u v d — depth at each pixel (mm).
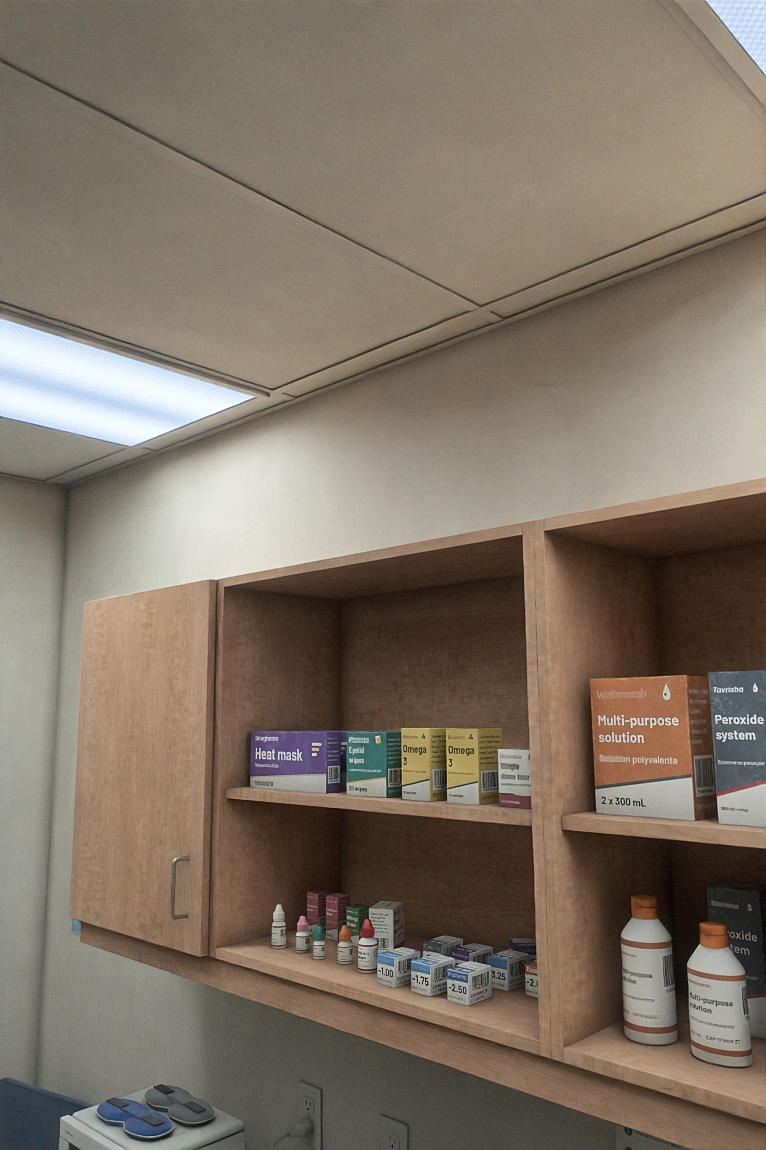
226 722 1728
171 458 2549
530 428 1686
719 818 1095
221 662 1738
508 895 1596
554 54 1048
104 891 1900
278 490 2194
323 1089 1865
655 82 1095
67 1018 2598
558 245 1471
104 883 1904
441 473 1829
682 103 1133
